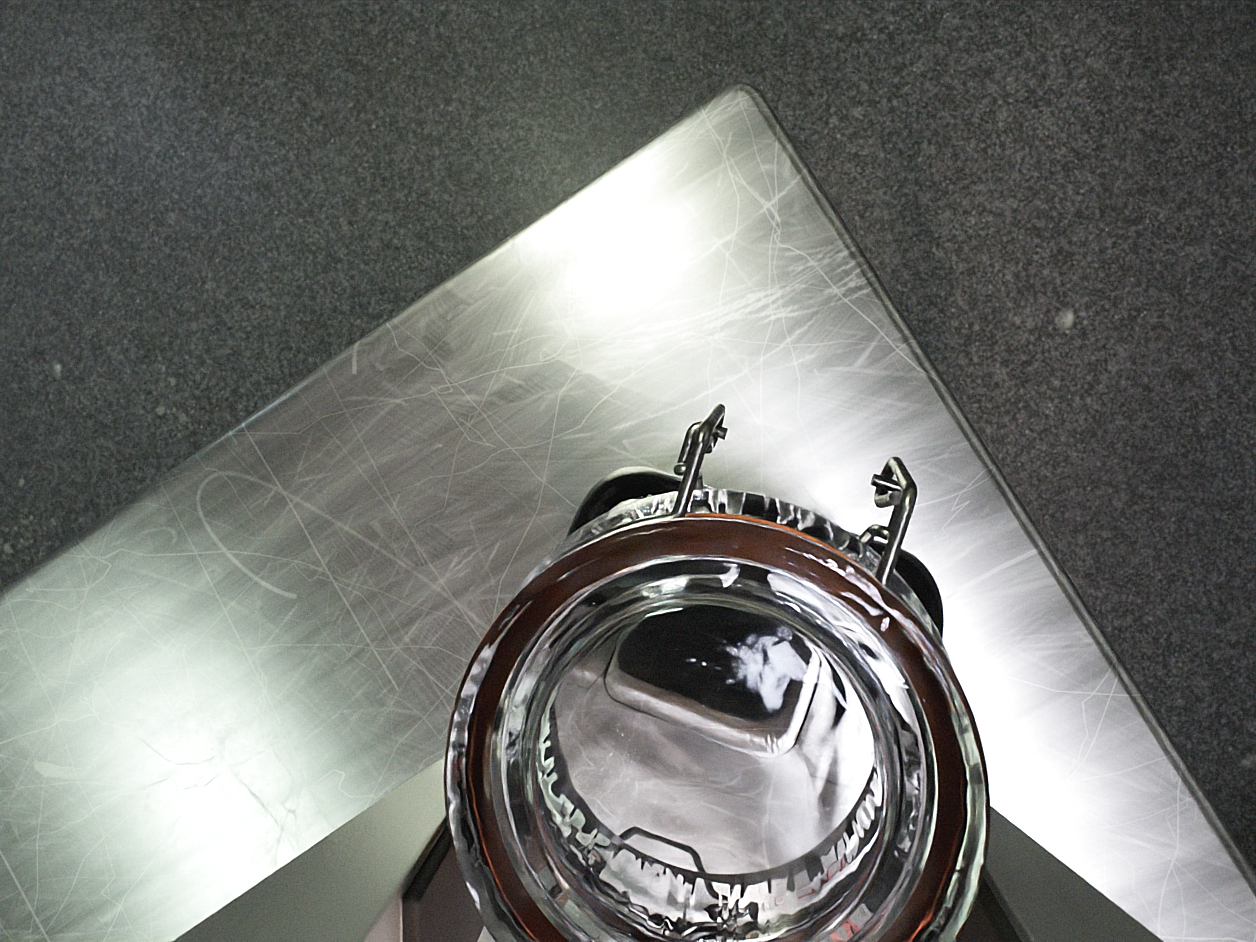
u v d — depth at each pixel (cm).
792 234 18.5
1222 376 94.4
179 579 21.2
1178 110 95.0
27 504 121.4
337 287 112.8
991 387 98.7
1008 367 98.3
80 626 21.7
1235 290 94.1
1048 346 97.5
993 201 98.5
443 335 19.9
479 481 19.8
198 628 21.1
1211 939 17.2
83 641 21.7
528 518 19.6
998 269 98.4
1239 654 94.3
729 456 18.8
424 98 110.5
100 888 21.6
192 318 116.6
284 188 114.1
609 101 106.3
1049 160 97.4
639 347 19.1
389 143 111.4
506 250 19.6
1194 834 17.2
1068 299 97.1
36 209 120.8
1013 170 98.1
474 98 109.3
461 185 109.7
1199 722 95.1
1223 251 94.3
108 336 118.9
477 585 19.8
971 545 17.9
